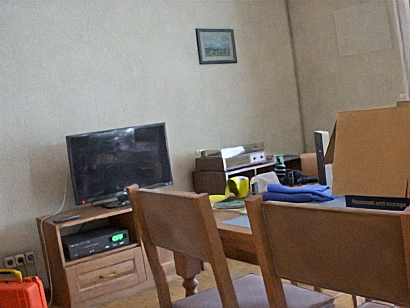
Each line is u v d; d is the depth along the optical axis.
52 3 3.017
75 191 2.820
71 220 2.663
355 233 0.845
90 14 3.195
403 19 2.585
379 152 1.108
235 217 1.451
